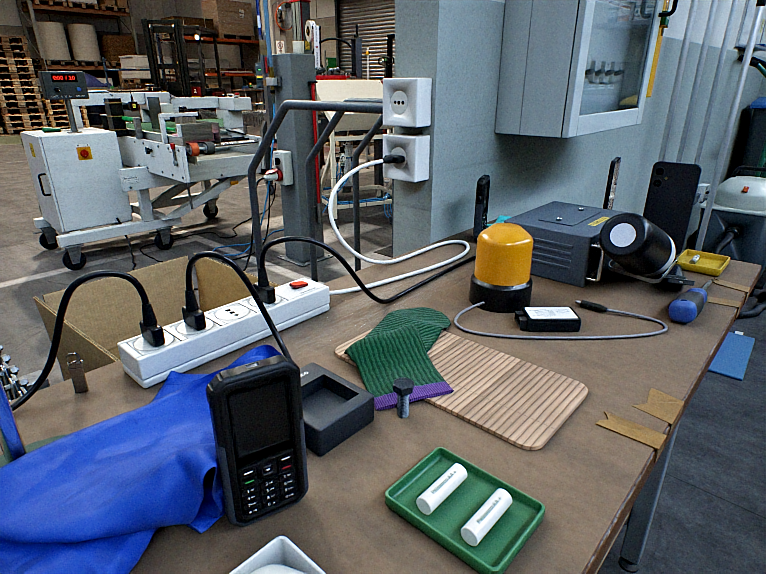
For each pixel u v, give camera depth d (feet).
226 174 11.144
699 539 4.017
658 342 2.038
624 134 5.607
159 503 1.080
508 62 3.330
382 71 39.424
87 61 48.808
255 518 1.195
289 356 1.866
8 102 38.352
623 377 1.799
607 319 2.236
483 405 1.624
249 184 5.063
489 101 3.399
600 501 1.270
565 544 1.153
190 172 10.556
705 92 7.950
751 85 10.950
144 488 1.086
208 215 13.502
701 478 4.631
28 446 1.390
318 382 1.642
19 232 12.413
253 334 2.035
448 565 1.104
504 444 1.471
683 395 1.695
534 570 1.092
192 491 1.097
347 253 10.759
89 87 46.187
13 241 11.707
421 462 1.349
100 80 50.067
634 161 6.134
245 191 16.935
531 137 3.983
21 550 1.054
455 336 2.064
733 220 8.280
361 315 2.288
